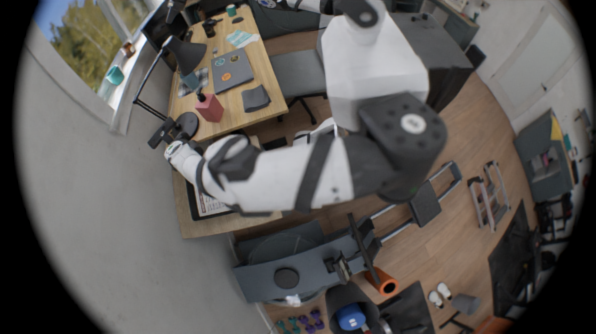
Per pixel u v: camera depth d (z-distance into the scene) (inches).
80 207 5.94
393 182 7.33
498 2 39.91
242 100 31.55
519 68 44.51
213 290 20.76
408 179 7.44
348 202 48.72
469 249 33.83
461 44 74.79
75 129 8.01
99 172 10.85
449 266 32.63
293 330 25.71
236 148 9.70
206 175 9.82
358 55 10.87
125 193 14.49
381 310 27.55
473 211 41.33
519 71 45.14
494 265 24.91
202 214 24.19
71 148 6.94
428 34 10.33
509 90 56.72
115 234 9.43
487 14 52.48
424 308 25.50
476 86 73.49
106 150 13.19
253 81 33.78
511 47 45.15
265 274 27.75
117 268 6.65
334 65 11.98
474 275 26.69
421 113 7.45
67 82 6.47
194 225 23.40
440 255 35.86
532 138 36.93
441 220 42.38
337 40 12.39
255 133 60.35
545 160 27.53
